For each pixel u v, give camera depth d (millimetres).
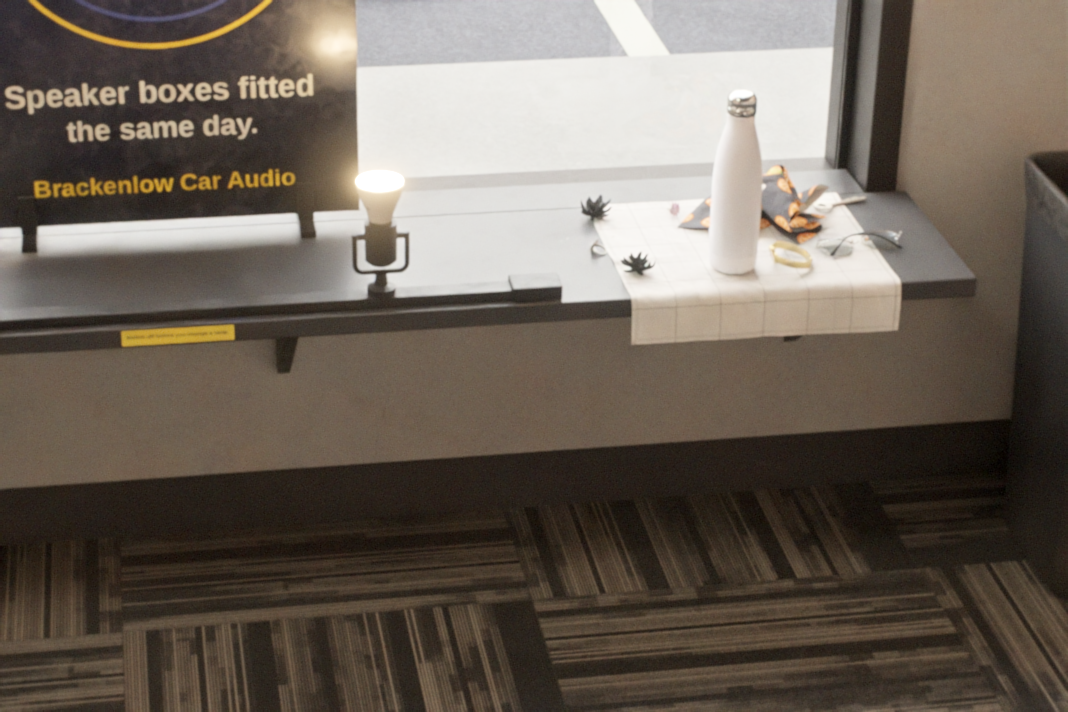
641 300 3254
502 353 3644
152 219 3410
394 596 3532
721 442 3783
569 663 3381
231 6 3286
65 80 3293
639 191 3598
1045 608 3534
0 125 3307
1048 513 3548
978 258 3715
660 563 3629
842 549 3676
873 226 3493
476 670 3361
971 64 3559
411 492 3725
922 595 3561
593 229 3465
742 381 3742
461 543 3672
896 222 3508
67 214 3384
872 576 3606
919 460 3866
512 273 3321
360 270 3196
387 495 3720
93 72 3295
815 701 3308
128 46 3287
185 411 3594
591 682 3339
